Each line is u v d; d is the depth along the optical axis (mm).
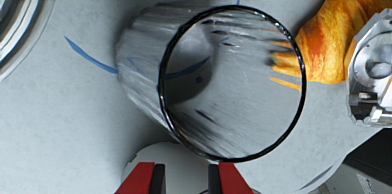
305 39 325
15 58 162
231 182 99
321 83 363
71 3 270
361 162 1210
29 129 276
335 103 374
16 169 278
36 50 268
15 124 272
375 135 1278
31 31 163
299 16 340
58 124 283
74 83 281
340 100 375
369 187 1186
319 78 341
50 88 276
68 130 286
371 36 312
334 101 373
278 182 367
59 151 287
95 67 284
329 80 343
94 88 287
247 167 351
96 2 276
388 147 1214
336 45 327
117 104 296
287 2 333
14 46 164
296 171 373
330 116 375
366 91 342
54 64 274
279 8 331
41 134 280
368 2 326
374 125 329
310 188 1028
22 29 164
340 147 387
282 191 371
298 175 375
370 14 327
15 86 267
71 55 277
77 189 298
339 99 375
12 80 266
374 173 1151
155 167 105
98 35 281
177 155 289
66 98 281
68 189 295
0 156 273
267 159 357
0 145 271
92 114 290
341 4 327
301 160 372
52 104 279
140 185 93
